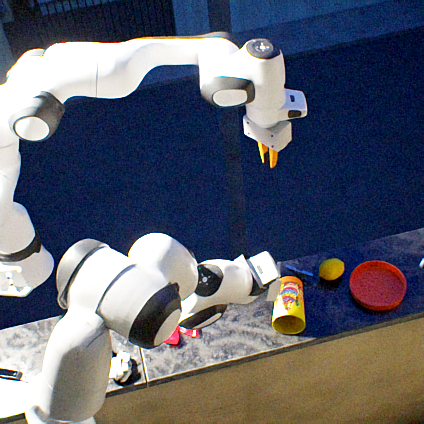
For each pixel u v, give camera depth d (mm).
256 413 2076
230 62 1504
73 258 1179
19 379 1791
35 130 1487
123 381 1763
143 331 1131
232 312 1878
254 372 1900
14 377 1790
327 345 1887
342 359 1962
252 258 1596
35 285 1973
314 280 1924
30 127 1480
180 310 1180
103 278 1155
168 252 1234
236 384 1924
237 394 1966
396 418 2338
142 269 1190
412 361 2069
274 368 1910
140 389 1826
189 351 1813
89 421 1321
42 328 1889
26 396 1357
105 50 1477
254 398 2006
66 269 1178
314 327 1831
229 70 1500
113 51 1480
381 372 2074
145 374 1813
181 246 1277
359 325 1825
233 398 1977
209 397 1941
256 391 1979
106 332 1165
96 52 1470
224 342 1822
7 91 1547
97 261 1172
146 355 1814
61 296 1182
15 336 1879
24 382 1790
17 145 1652
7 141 1600
